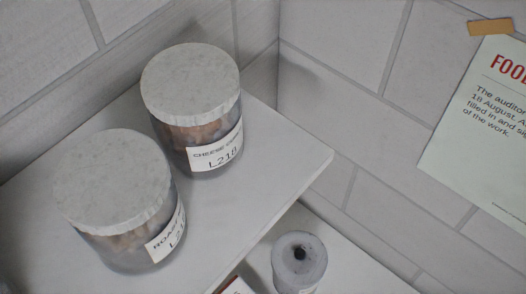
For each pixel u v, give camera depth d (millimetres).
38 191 478
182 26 572
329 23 672
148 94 401
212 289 428
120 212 338
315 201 1094
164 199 359
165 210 370
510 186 632
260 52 761
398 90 663
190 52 428
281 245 944
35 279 426
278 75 853
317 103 825
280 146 502
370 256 1074
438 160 699
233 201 466
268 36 752
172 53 428
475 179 670
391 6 576
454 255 838
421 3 544
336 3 637
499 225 702
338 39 681
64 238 448
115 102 543
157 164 360
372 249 1051
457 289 908
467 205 723
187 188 475
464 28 526
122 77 539
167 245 399
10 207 469
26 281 425
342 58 702
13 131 460
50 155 503
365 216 973
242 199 467
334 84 756
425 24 559
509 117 560
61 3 422
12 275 429
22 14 398
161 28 544
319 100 815
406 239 919
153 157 364
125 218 335
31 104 459
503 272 771
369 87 702
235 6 635
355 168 878
